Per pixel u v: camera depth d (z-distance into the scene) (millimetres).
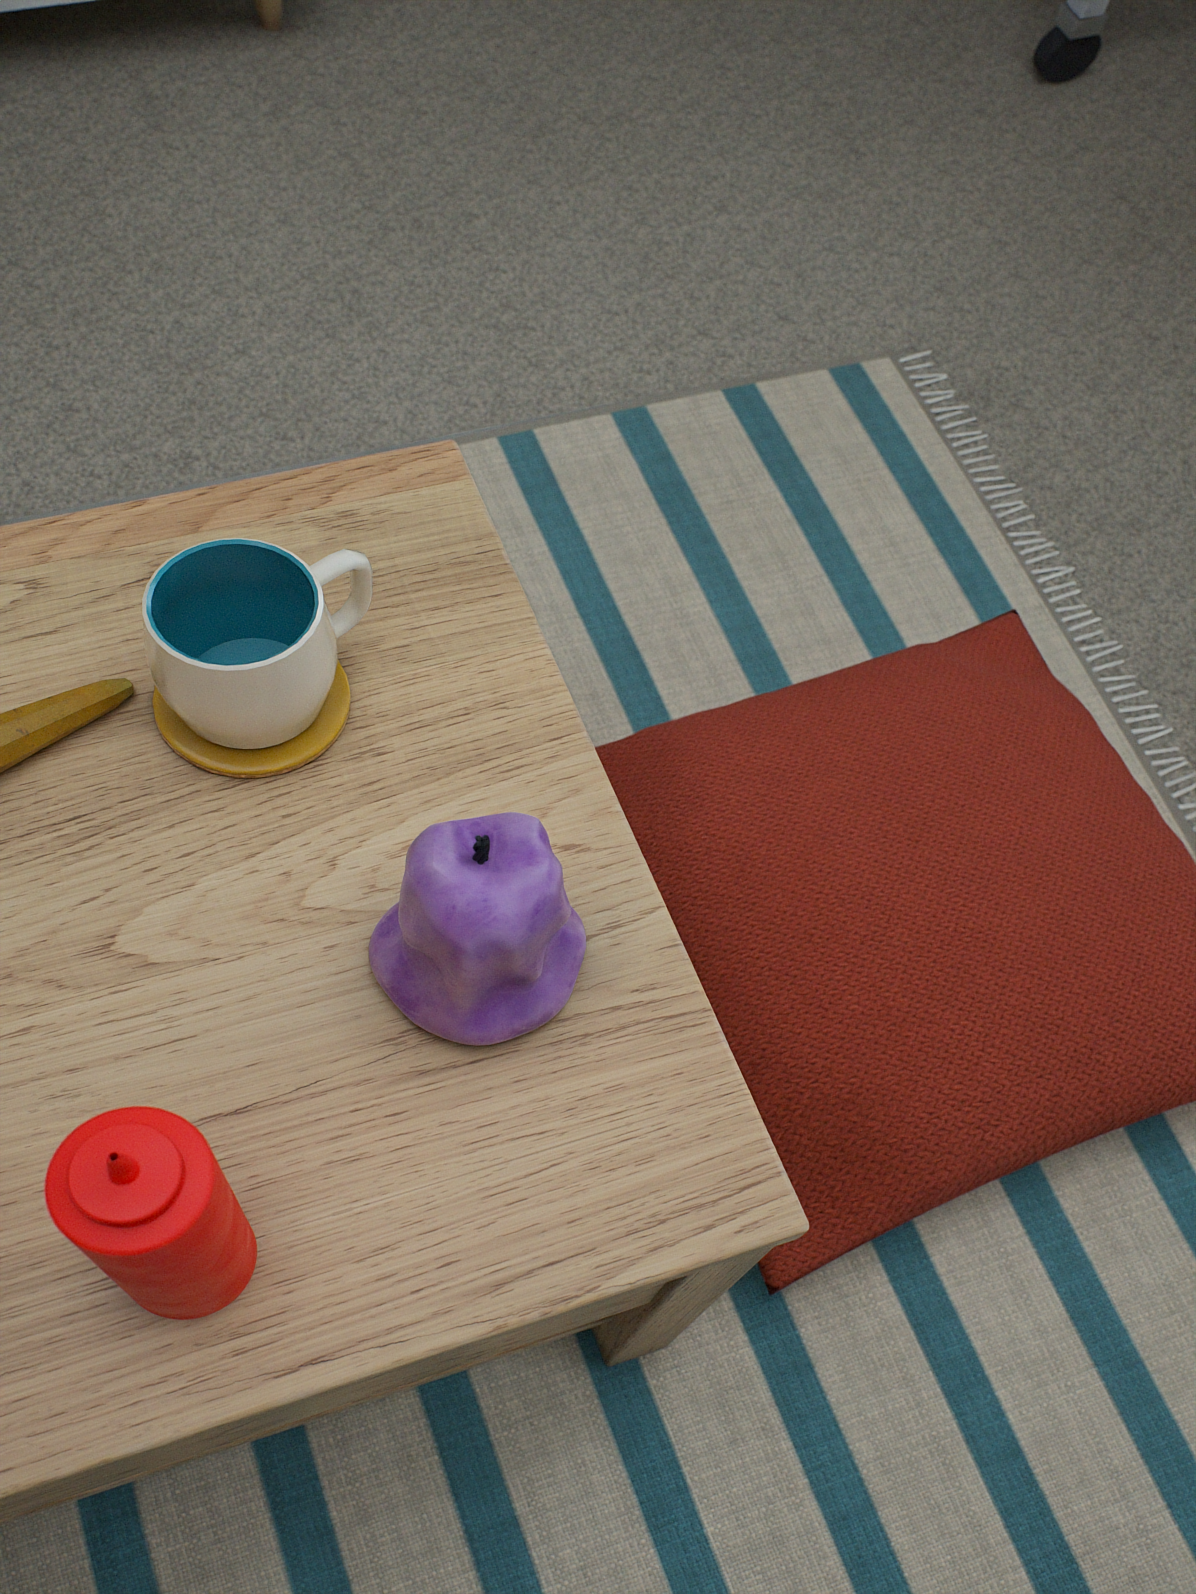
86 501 1423
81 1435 653
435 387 1525
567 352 1562
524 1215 713
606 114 1735
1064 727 1235
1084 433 1575
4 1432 651
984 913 1123
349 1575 1032
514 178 1673
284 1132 721
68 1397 659
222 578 786
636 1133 736
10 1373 662
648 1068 751
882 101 1788
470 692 842
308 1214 704
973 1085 1081
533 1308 694
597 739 1351
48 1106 716
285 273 1578
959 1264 1166
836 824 1147
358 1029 747
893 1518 1079
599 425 1518
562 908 690
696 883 1137
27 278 1543
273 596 802
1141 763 1391
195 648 814
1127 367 1624
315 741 809
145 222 1593
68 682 822
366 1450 1068
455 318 1570
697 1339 1123
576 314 1588
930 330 1623
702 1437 1092
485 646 856
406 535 887
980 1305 1153
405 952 725
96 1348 669
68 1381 662
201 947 759
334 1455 1065
